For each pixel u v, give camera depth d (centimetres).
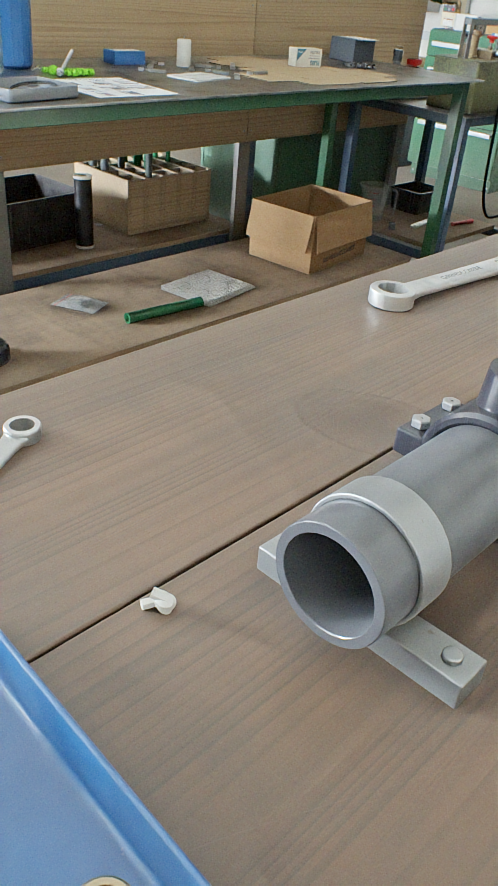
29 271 244.5
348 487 33.6
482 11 482.3
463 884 26.3
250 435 50.4
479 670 32.9
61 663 33.1
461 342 66.2
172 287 239.4
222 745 30.3
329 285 257.5
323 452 49.3
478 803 29.0
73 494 43.4
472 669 32.8
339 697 32.8
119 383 54.9
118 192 278.3
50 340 203.3
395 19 306.3
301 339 63.9
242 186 286.2
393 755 30.6
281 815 28.0
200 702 32.0
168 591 37.4
